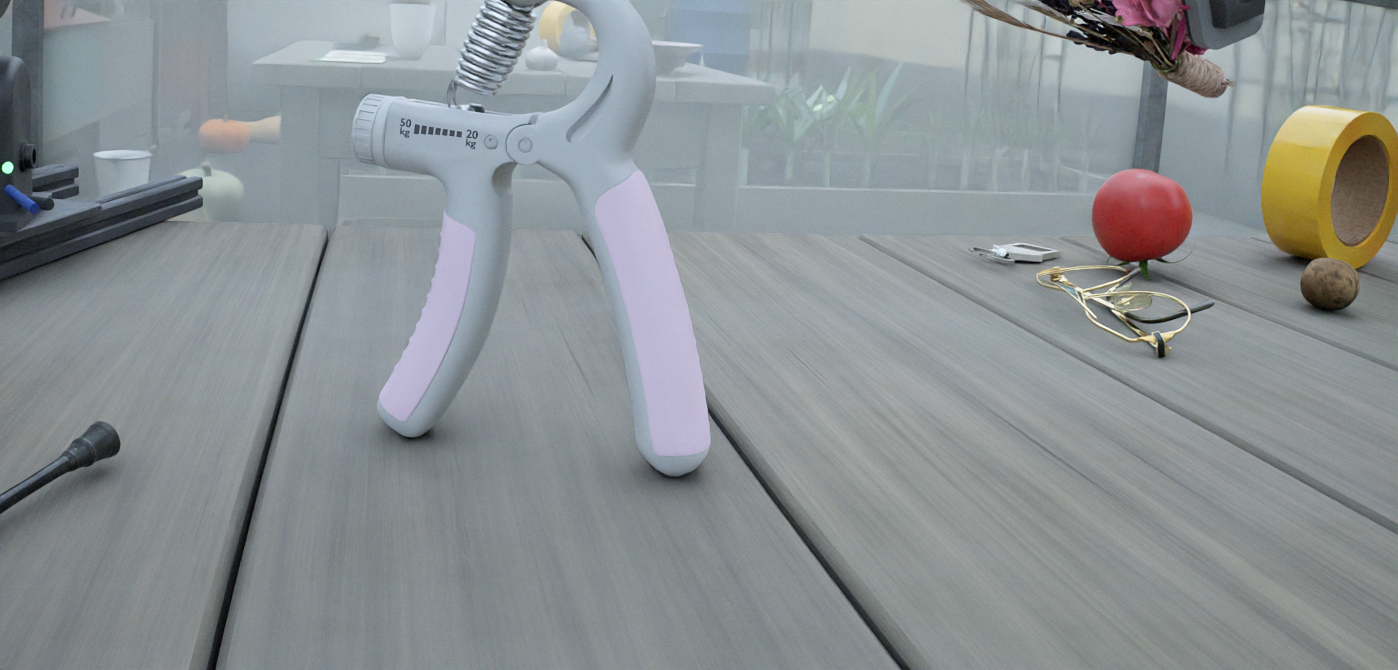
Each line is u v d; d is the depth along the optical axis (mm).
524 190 846
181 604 243
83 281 503
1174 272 706
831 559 303
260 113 796
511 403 403
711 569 290
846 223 919
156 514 285
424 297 535
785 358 480
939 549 307
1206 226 1031
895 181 928
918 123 927
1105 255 758
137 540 269
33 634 218
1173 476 365
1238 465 375
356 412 379
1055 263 714
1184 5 285
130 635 226
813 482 351
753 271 639
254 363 418
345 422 369
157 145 781
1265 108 1026
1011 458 378
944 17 919
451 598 263
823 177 907
